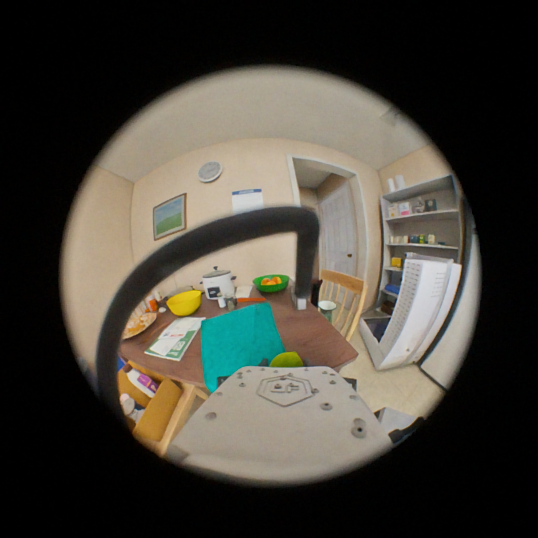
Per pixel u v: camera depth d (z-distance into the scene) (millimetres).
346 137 430
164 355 189
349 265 1371
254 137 579
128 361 176
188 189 669
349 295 1418
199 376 166
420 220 442
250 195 770
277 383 55
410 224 600
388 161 463
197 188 683
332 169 788
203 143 499
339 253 1569
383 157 452
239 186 737
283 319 410
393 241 812
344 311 1423
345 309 1467
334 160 707
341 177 1010
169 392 173
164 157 428
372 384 360
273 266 944
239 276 933
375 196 846
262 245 891
